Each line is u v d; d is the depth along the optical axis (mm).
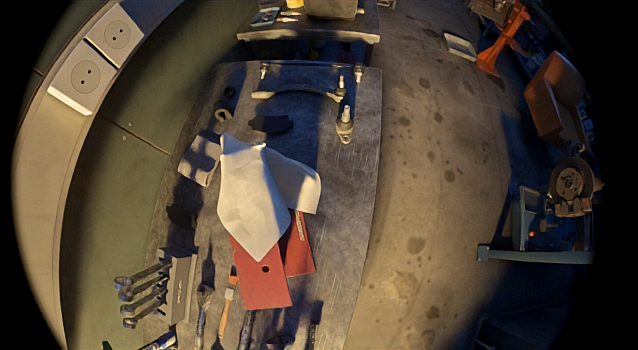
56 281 105
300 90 464
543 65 661
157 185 447
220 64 549
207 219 404
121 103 282
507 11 709
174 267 323
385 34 1607
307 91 468
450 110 1290
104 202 278
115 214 310
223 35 553
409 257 1052
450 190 1127
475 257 973
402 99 1355
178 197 429
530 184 1017
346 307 326
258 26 592
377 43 1568
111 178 293
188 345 319
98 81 147
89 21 101
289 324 326
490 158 1140
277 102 468
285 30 571
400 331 918
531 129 1142
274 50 1017
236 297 351
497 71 1361
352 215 375
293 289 347
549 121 717
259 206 221
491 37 1565
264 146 245
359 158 405
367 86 455
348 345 934
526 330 472
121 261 320
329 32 552
